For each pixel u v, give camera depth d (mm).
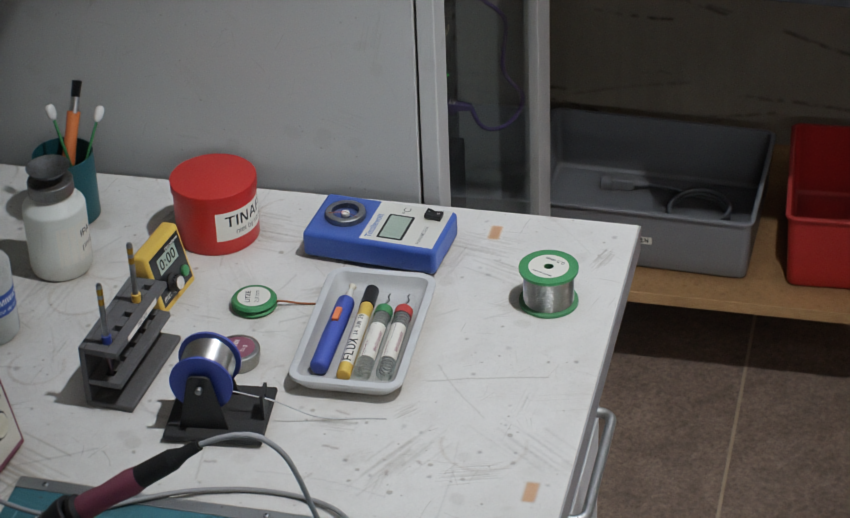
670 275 3053
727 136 3204
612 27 3318
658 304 3028
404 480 1718
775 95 3319
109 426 1788
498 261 1975
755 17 3251
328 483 1718
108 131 2139
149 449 1761
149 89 2099
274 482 1721
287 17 2017
